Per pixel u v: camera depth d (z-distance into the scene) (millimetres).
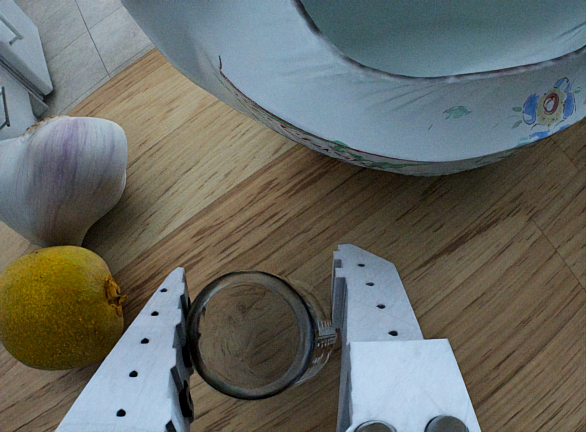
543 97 81
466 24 148
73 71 1403
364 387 52
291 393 127
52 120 122
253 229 147
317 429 122
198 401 129
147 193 157
